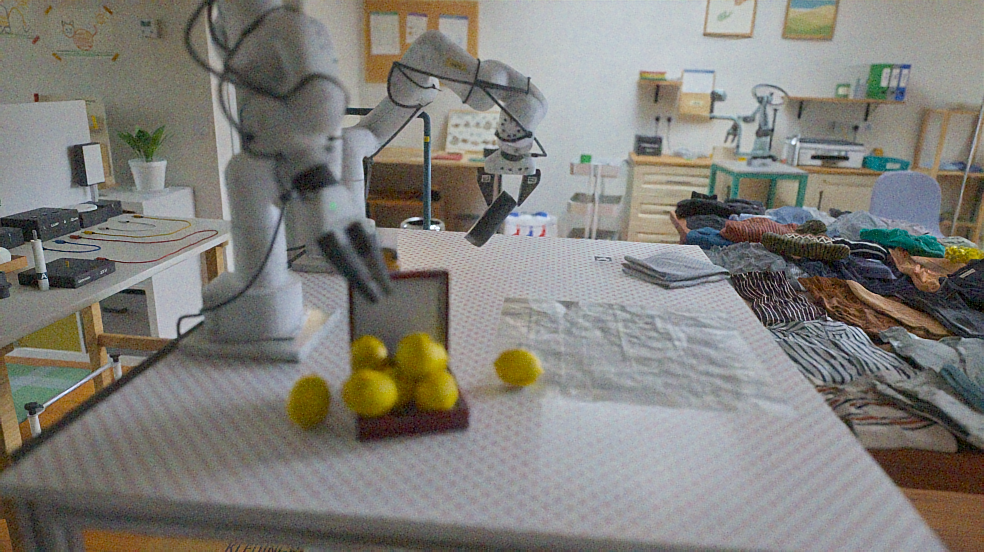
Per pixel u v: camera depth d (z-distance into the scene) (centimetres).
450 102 497.5
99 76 300.3
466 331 113.6
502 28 478.1
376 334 91.1
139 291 326.3
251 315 101.3
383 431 79.1
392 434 79.6
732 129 436.7
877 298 179.4
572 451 78.6
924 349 141.8
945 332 160.2
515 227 462.5
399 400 82.9
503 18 476.0
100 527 70.6
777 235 213.1
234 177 97.4
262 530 69.6
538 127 496.0
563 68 481.7
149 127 304.8
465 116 492.4
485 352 105.4
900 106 464.9
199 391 89.4
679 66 472.8
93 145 241.0
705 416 88.0
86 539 189.9
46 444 75.9
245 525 69.9
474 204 518.7
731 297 136.8
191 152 306.2
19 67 303.1
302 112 75.8
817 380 127.3
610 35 471.6
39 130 222.1
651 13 464.5
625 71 477.7
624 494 70.9
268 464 73.7
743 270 196.0
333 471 72.9
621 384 96.1
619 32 470.4
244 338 102.1
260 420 82.8
